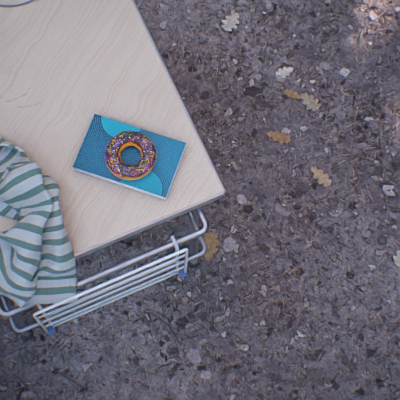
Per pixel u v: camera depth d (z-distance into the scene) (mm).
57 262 1954
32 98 2112
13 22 2176
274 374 2601
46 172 2053
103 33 2168
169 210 2026
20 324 2478
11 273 1943
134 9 2190
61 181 2046
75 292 1996
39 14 2183
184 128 2090
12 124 2090
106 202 2031
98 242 2001
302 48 2939
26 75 2131
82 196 2035
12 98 2111
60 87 2121
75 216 2019
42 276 1983
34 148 2071
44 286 1992
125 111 2103
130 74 2134
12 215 2013
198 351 2620
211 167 2060
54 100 2110
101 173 2037
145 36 2167
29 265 1933
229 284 2685
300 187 2786
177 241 2042
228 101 2877
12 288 1933
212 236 2733
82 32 2169
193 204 2033
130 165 2022
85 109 2104
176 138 2082
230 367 2607
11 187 1952
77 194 2036
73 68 2138
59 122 2093
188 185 2045
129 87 2123
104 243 2002
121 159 2029
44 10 2187
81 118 2096
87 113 2101
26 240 1924
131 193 2038
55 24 2175
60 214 1959
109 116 2099
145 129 2089
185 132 2087
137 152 2054
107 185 2044
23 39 2161
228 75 2908
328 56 2932
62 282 1998
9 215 2014
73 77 2130
